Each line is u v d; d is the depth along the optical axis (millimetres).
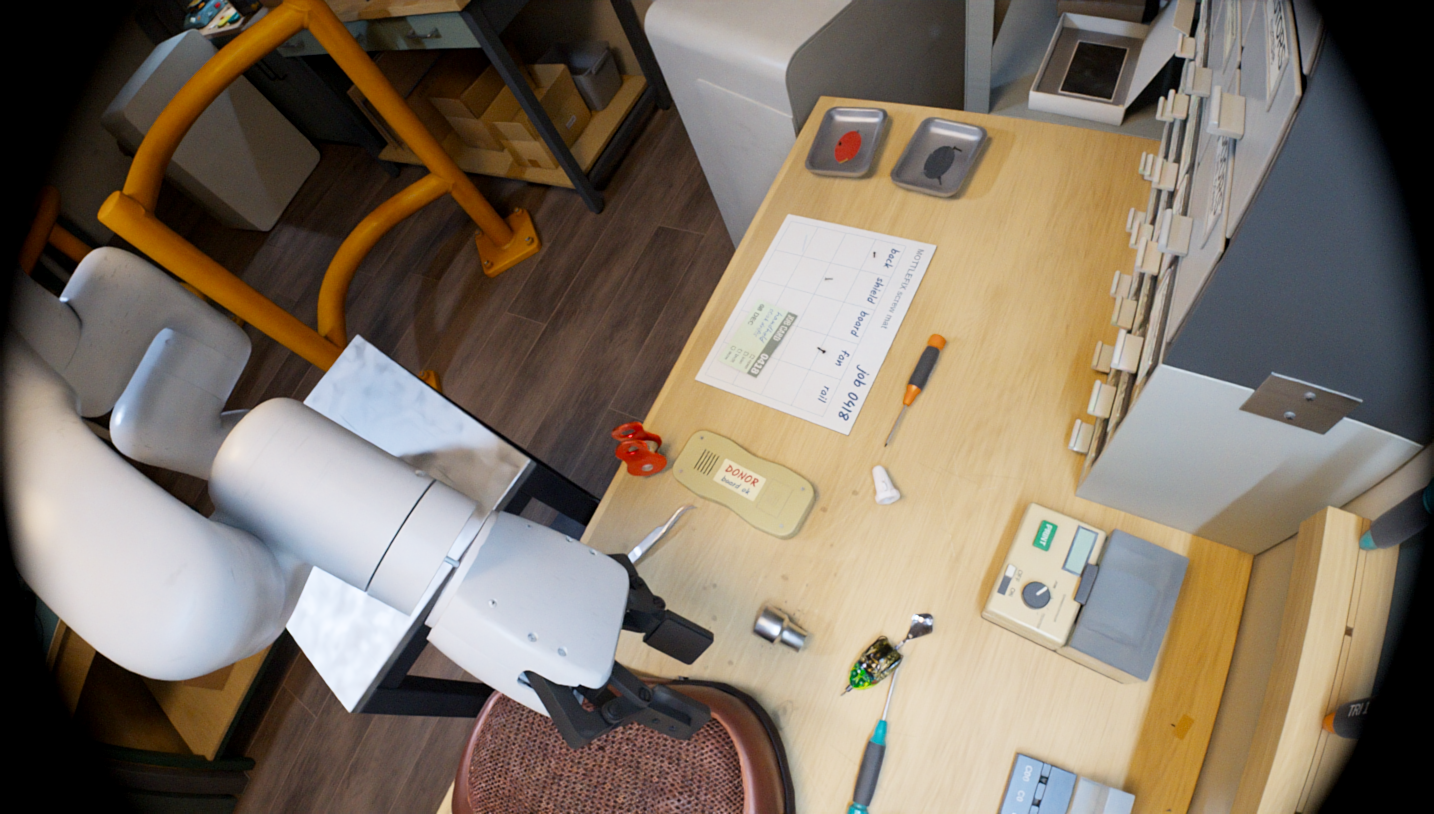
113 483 235
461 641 325
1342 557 264
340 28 1493
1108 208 657
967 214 706
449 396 2056
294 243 2794
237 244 2987
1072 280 634
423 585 322
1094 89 794
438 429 821
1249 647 438
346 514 311
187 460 582
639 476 682
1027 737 476
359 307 2414
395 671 718
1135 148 679
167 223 3440
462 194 2015
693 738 468
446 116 2284
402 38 1749
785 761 500
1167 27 705
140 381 551
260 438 303
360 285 2476
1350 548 264
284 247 2810
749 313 727
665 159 2252
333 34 1484
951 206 717
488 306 2187
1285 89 197
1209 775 417
